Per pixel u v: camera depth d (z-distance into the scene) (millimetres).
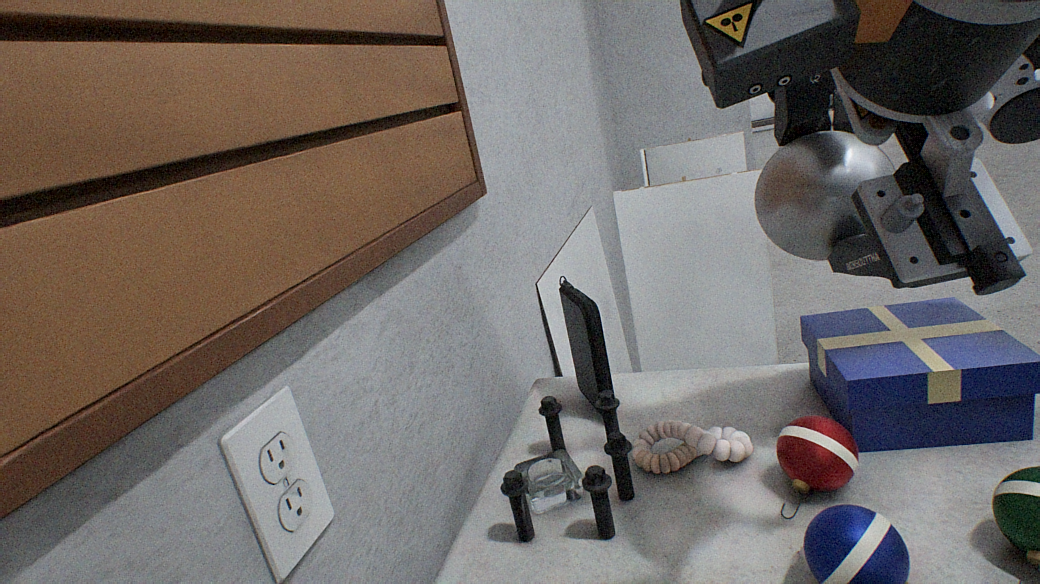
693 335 1336
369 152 544
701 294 1298
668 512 574
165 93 345
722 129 1994
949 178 217
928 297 2500
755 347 1306
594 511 554
